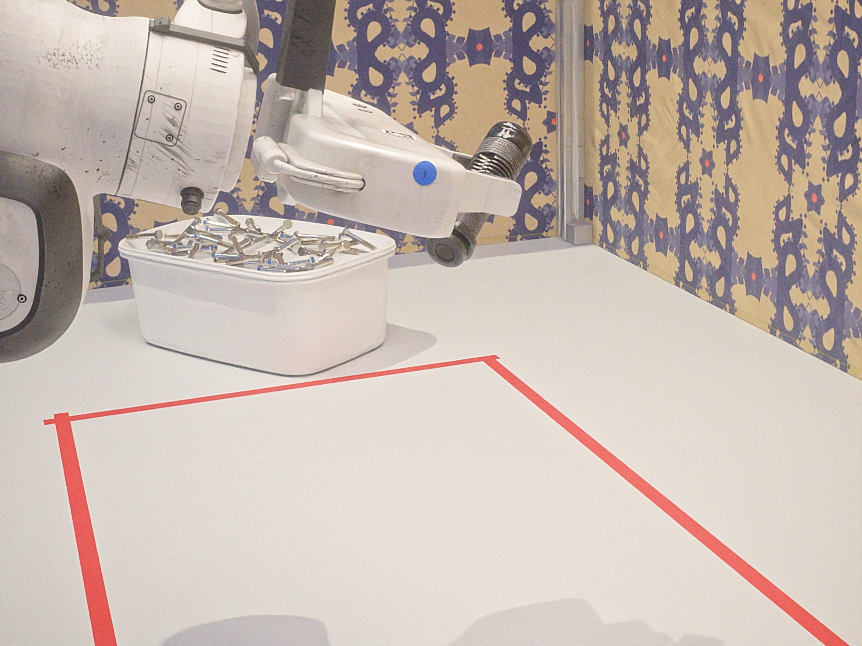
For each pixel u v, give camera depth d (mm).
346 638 892
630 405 1280
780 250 1434
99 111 639
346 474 1147
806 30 1341
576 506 1073
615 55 1742
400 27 1770
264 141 642
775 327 1462
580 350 1439
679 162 1618
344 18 1744
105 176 659
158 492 1124
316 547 1019
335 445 1209
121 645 892
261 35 1716
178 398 1338
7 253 641
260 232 1531
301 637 895
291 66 683
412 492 1108
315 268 1389
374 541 1026
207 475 1155
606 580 956
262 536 1040
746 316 1516
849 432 1200
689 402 1283
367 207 623
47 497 1121
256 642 891
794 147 1386
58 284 657
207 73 652
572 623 901
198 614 928
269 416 1283
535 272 1742
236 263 1382
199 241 1458
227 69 656
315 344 1376
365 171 619
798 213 1394
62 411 1313
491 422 1250
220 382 1379
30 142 637
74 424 1279
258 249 1497
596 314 1560
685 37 1568
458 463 1162
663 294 1629
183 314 1440
